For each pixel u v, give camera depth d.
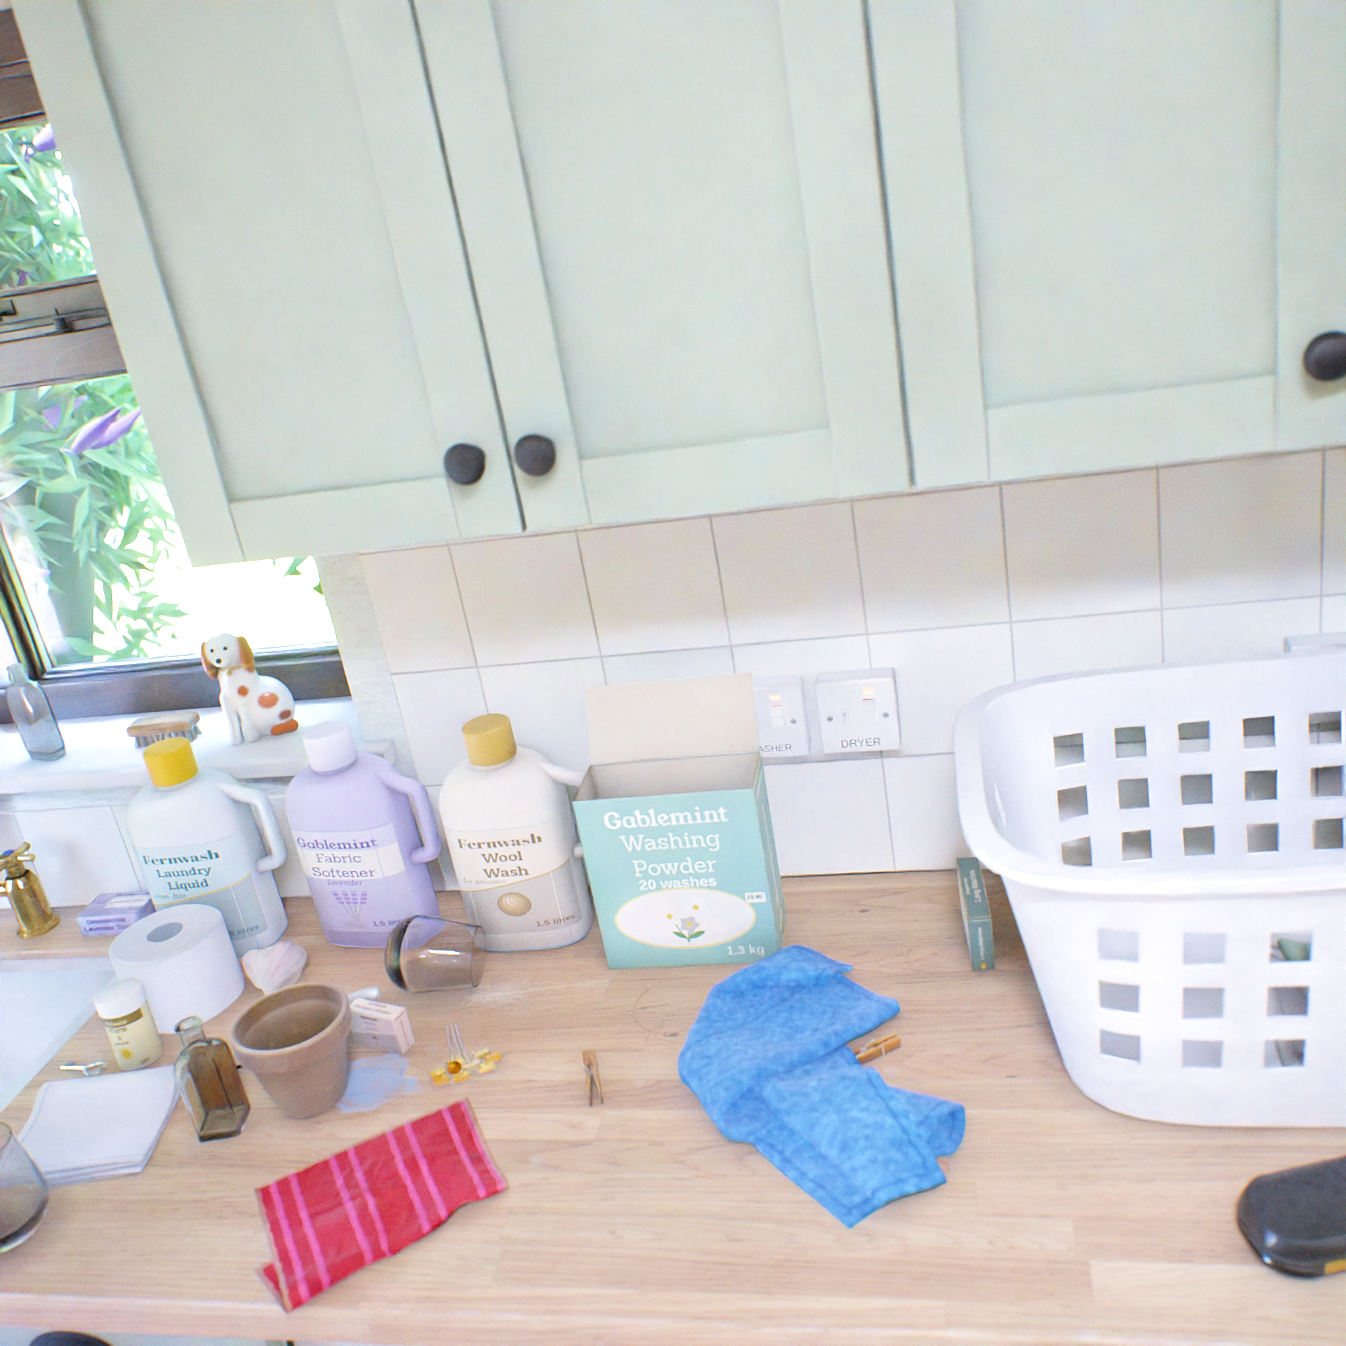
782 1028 1.230
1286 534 1.249
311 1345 1.101
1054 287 0.905
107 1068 1.371
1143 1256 0.938
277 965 1.437
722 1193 1.062
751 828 1.296
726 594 1.382
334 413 1.044
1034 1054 1.157
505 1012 1.348
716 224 0.931
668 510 1.015
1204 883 0.902
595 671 1.448
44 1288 1.086
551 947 1.442
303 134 0.961
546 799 1.382
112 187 0.996
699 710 1.369
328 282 1.002
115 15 0.952
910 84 0.865
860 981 1.299
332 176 0.969
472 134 0.930
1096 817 1.287
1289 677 1.222
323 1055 1.199
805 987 1.284
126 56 0.963
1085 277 0.899
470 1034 1.322
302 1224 1.104
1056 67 0.852
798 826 1.477
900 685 1.386
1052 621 1.326
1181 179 0.864
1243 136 0.847
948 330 0.922
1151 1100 1.041
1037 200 0.885
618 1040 1.273
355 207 0.975
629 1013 1.312
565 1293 0.992
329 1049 1.203
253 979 1.443
